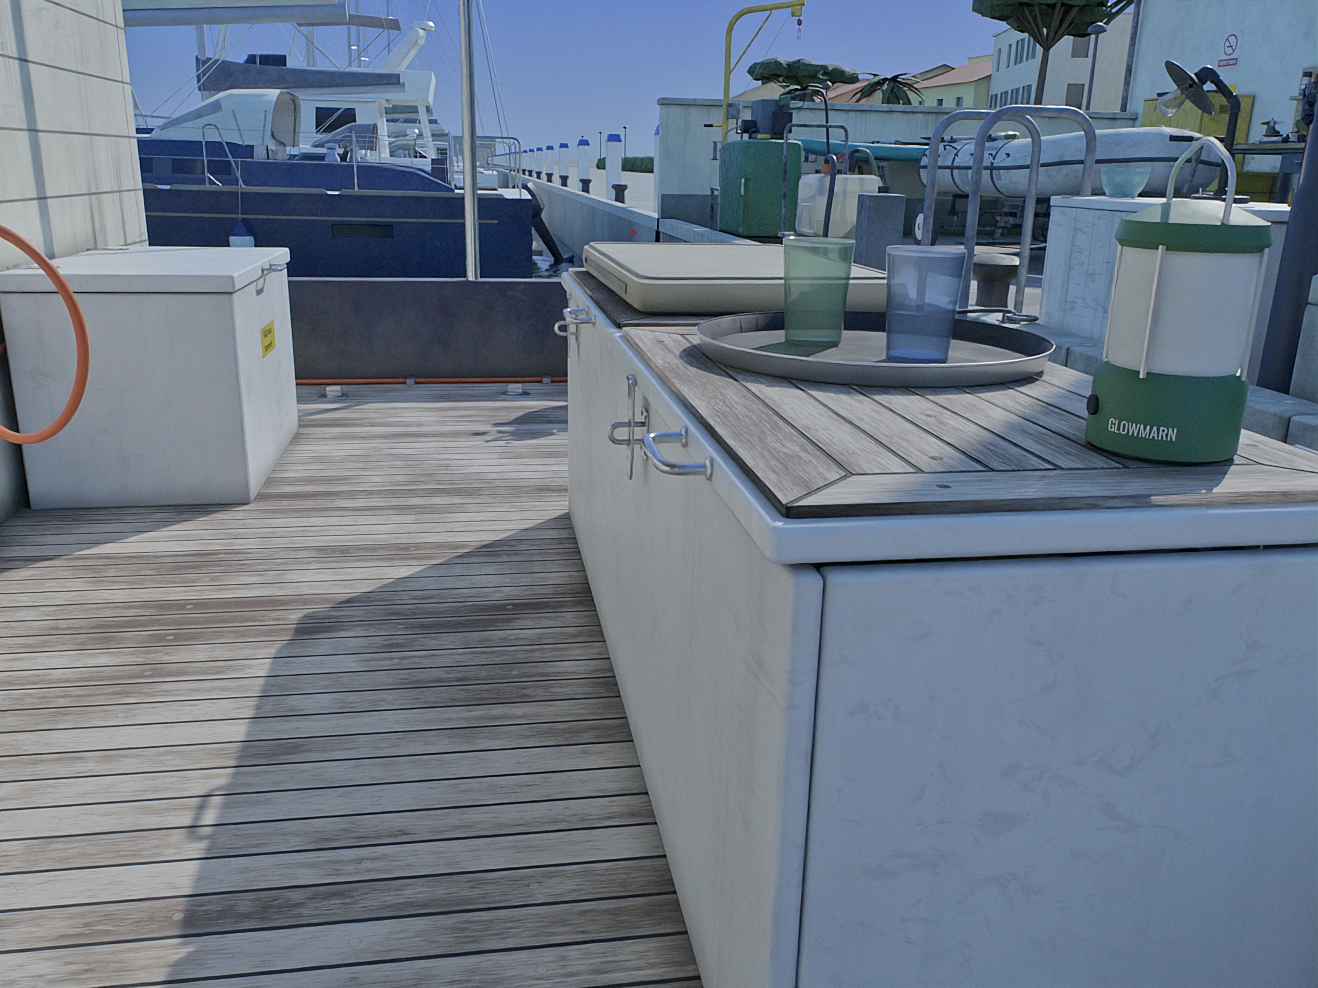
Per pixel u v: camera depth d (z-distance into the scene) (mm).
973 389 935
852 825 647
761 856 676
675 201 10777
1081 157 7026
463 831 1077
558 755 1219
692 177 10740
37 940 915
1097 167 6994
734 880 752
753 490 656
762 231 8542
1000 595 618
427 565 1780
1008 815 664
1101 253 3600
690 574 880
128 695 1332
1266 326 3017
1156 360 695
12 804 1105
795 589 597
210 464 2036
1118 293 718
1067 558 633
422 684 1376
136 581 1686
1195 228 662
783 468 675
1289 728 681
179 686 1357
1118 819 680
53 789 1132
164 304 1941
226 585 1678
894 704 628
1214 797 687
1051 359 3521
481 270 12003
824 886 657
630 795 1145
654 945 926
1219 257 668
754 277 1352
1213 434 694
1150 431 700
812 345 1126
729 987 778
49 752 1202
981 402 882
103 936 922
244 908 960
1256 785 690
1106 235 3569
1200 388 685
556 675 1409
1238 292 677
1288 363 2853
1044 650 634
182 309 1949
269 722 1276
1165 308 684
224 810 1103
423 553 1833
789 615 603
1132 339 704
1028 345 1109
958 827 661
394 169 11882
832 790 638
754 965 702
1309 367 2683
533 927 944
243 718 1283
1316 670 671
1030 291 6098
